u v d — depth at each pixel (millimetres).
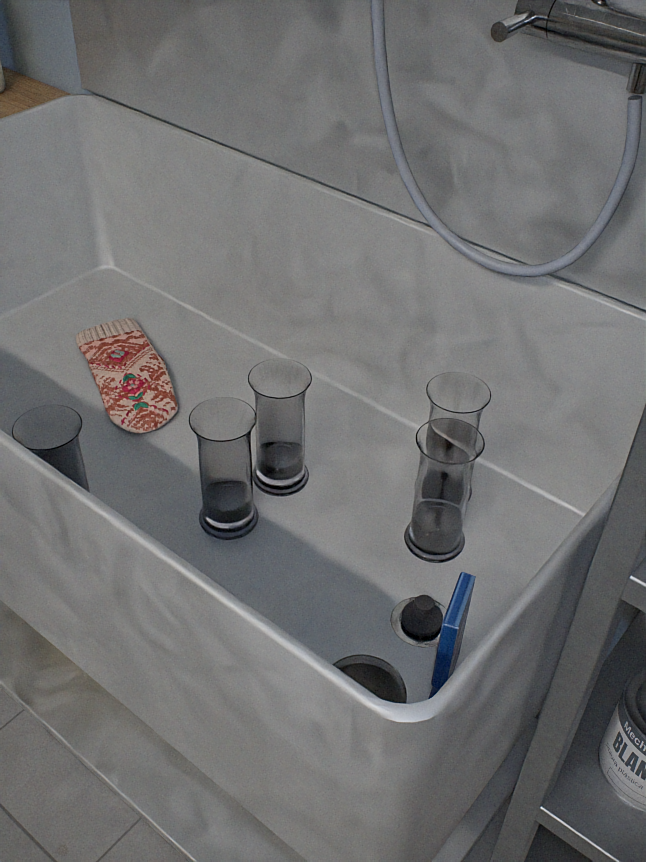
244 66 1181
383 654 1013
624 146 909
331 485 1210
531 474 1205
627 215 944
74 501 770
